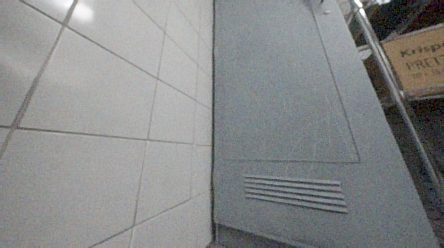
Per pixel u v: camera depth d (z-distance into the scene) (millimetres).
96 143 254
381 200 331
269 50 605
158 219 345
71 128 227
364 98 399
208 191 568
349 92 420
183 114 494
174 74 481
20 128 184
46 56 214
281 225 416
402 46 459
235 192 512
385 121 364
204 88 667
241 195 498
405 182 321
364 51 790
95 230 236
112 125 283
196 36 671
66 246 204
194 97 575
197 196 499
